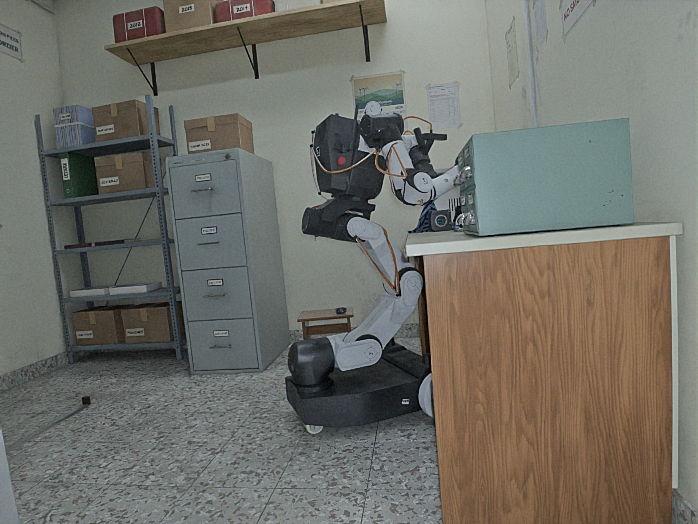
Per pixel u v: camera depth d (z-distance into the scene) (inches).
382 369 76.69
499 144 40.75
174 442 69.94
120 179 118.11
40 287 118.26
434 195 64.32
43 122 123.07
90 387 101.96
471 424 41.50
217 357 103.99
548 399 40.17
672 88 36.85
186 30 109.60
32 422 82.86
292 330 126.52
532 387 40.30
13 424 82.50
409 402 69.47
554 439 40.43
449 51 113.05
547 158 40.22
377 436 66.15
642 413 38.99
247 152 103.78
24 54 117.56
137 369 113.98
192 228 101.83
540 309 39.53
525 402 40.53
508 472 41.40
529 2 74.25
